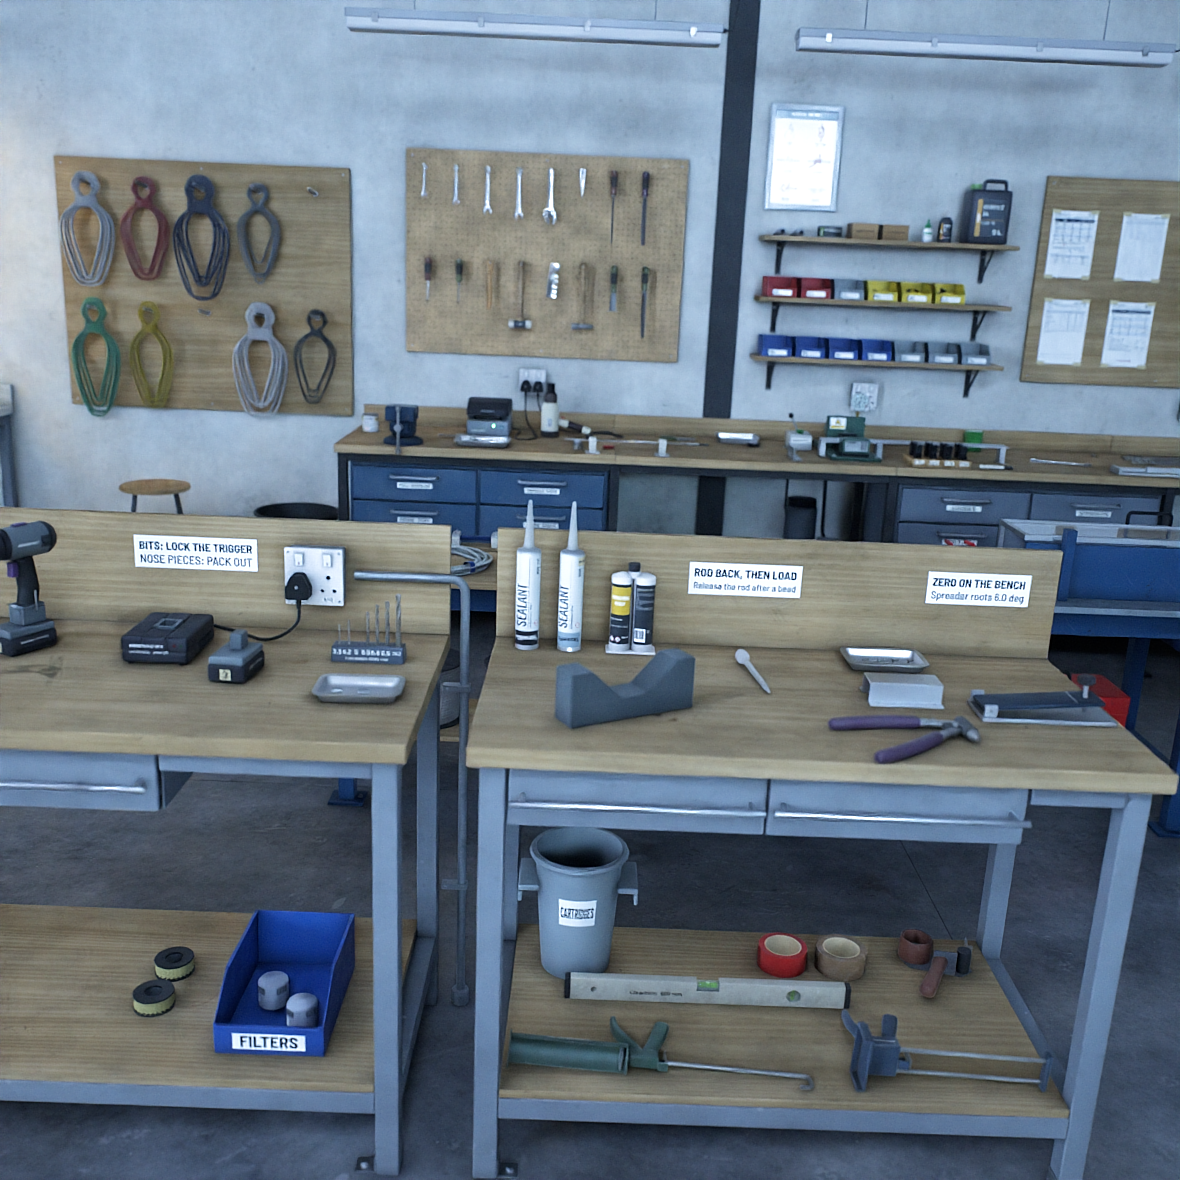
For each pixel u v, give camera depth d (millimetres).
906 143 5393
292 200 5448
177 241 5433
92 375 5663
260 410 5706
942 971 2557
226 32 5275
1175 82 5322
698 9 5246
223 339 5616
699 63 5305
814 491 5824
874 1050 2220
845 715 2178
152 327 5531
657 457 4997
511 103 5351
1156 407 5711
